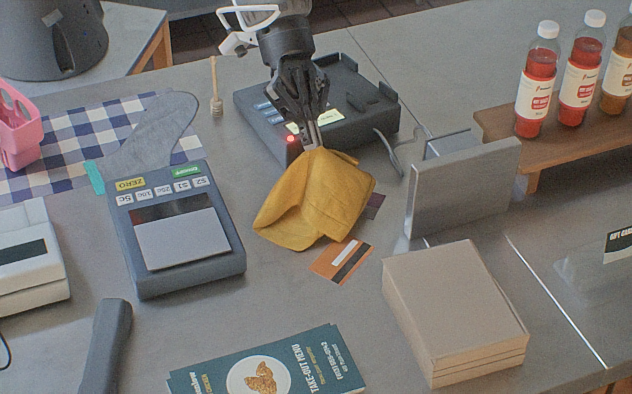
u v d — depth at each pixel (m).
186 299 1.248
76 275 1.274
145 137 1.477
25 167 1.426
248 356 1.165
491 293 1.185
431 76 1.612
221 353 1.186
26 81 1.837
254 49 1.659
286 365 1.156
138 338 1.200
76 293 1.252
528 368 1.178
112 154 1.447
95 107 1.533
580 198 1.401
